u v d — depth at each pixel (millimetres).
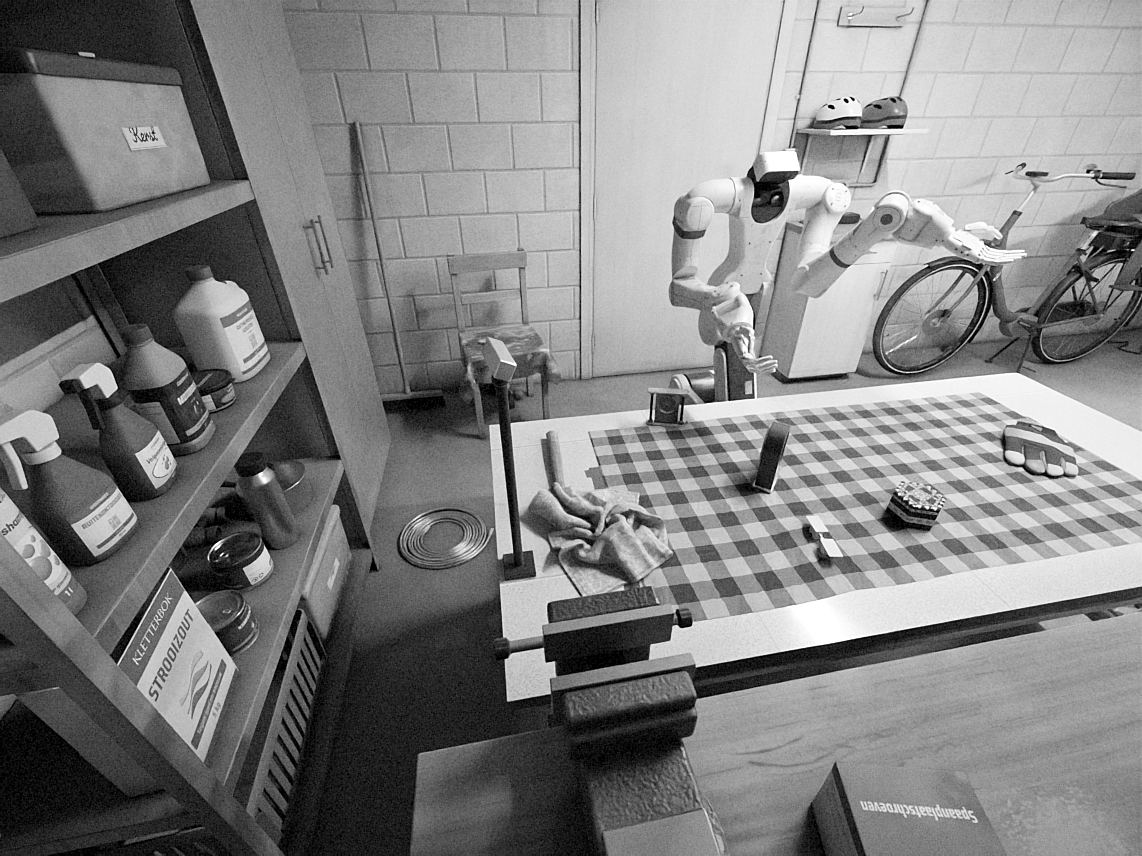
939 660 587
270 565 1187
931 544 1007
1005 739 513
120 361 1266
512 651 539
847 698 550
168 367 860
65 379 691
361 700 1457
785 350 3040
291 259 1450
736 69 2426
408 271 2649
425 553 1931
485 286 2765
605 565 962
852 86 2562
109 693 611
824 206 1579
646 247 2813
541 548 1007
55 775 832
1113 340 3655
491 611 1713
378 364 2893
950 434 1346
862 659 1554
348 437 1809
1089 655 591
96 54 1043
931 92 2648
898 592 909
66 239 624
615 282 2889
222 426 999
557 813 462
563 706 400
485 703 1447
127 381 827
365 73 2177
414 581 1825
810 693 555
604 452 1286
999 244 2748
